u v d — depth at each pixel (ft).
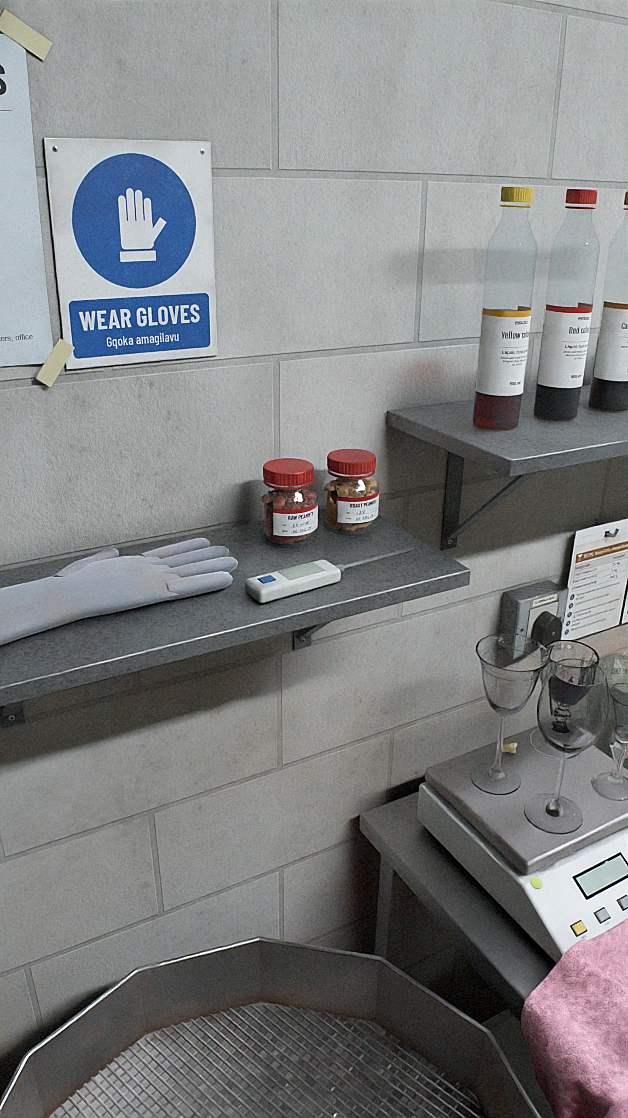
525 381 3.805
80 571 2.727
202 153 2.700
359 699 4.053
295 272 3.044
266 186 2.866
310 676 3.838
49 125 2.460
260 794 3.968
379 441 3.525
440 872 3.881
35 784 3.324
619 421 3.375
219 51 2.615
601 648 4.904
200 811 3.819
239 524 3.338
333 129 2.904
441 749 4.515
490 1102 3.316
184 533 3.230
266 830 4.082
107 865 3.669
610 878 3.557
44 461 2.851
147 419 2.979
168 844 3.800
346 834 4.394
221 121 2.705
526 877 3.488
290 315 3.100
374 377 3.390
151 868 3.804
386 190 3.096
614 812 3.718
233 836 3.986
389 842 4.061
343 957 3.641
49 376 2.726
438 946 5.279
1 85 2.350
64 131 2.487
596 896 3.490
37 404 2.766
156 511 3.135
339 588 2.813
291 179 2.900
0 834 3.330
